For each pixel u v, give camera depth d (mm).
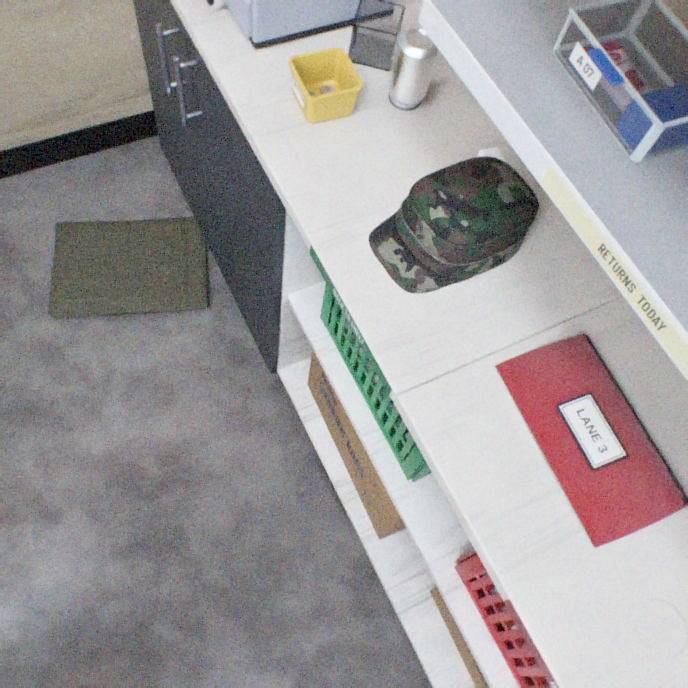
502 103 724
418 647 1500
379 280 983
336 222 1022
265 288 1449
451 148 1114
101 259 1950
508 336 963
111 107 2038
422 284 973
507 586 807
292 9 1124
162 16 1394
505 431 897
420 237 953
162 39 1303
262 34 1140
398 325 953
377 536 1599
